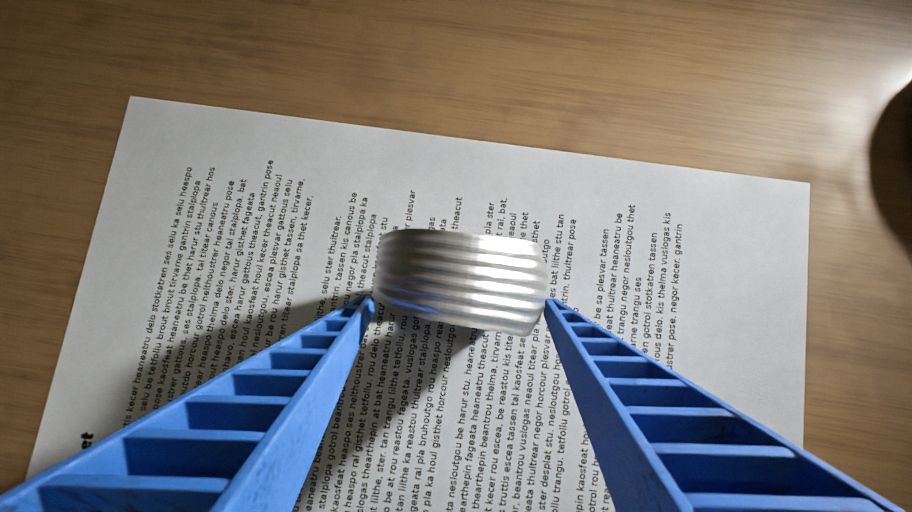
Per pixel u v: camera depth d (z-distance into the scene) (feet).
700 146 0.633
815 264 0.604
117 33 0.681
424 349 0.597
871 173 0.622
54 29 0.685
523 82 0.654
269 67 0.667
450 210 0.626
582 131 0.641
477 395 0.587
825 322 0.592
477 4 0.675
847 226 0.611
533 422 0.580
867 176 0.621
